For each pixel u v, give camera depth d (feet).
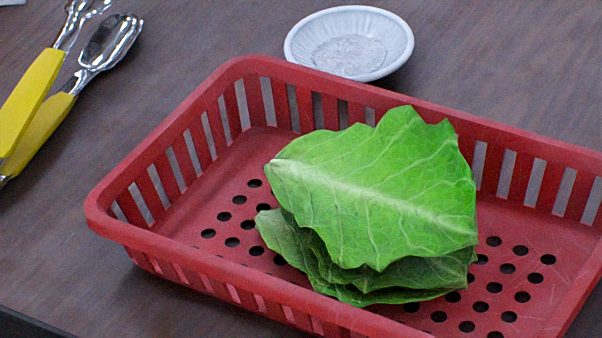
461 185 3.024
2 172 3.443
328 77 3.368
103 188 3.136
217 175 3.403
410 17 3.841
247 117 3.580
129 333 3.071
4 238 3.318
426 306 3.052
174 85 3.697
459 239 2.989
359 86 3.334
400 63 3.578
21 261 3.258
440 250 2.975
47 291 3.181
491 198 3.254
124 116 3.618
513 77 3.620
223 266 2.932
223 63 3.751
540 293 3.057
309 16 3.745
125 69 3.762
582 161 3.108
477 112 3.529
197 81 3.702
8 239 3.315
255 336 3.038
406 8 3.872
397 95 3.300
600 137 3.428
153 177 3.438
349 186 3.125
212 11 3.928
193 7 3.948
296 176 3.163
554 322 2.756
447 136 3.066
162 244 2.992
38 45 3.869
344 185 3.130
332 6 3.904
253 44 3.803
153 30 3.882
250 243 3.232
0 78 3.772
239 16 3.901
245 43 3.809
